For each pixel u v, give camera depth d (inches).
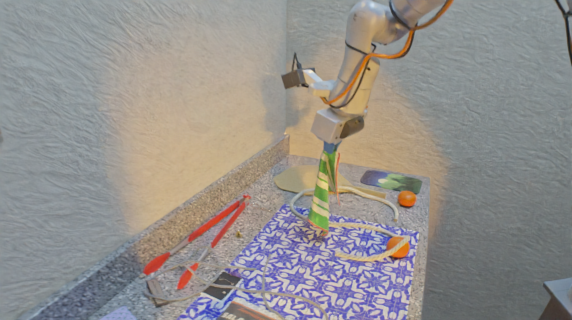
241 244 28.01
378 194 35.79
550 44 30.07
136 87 21.58
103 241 20.62
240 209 32.35
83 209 18.80
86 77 17.58
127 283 22.09
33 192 15.34
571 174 33.49
